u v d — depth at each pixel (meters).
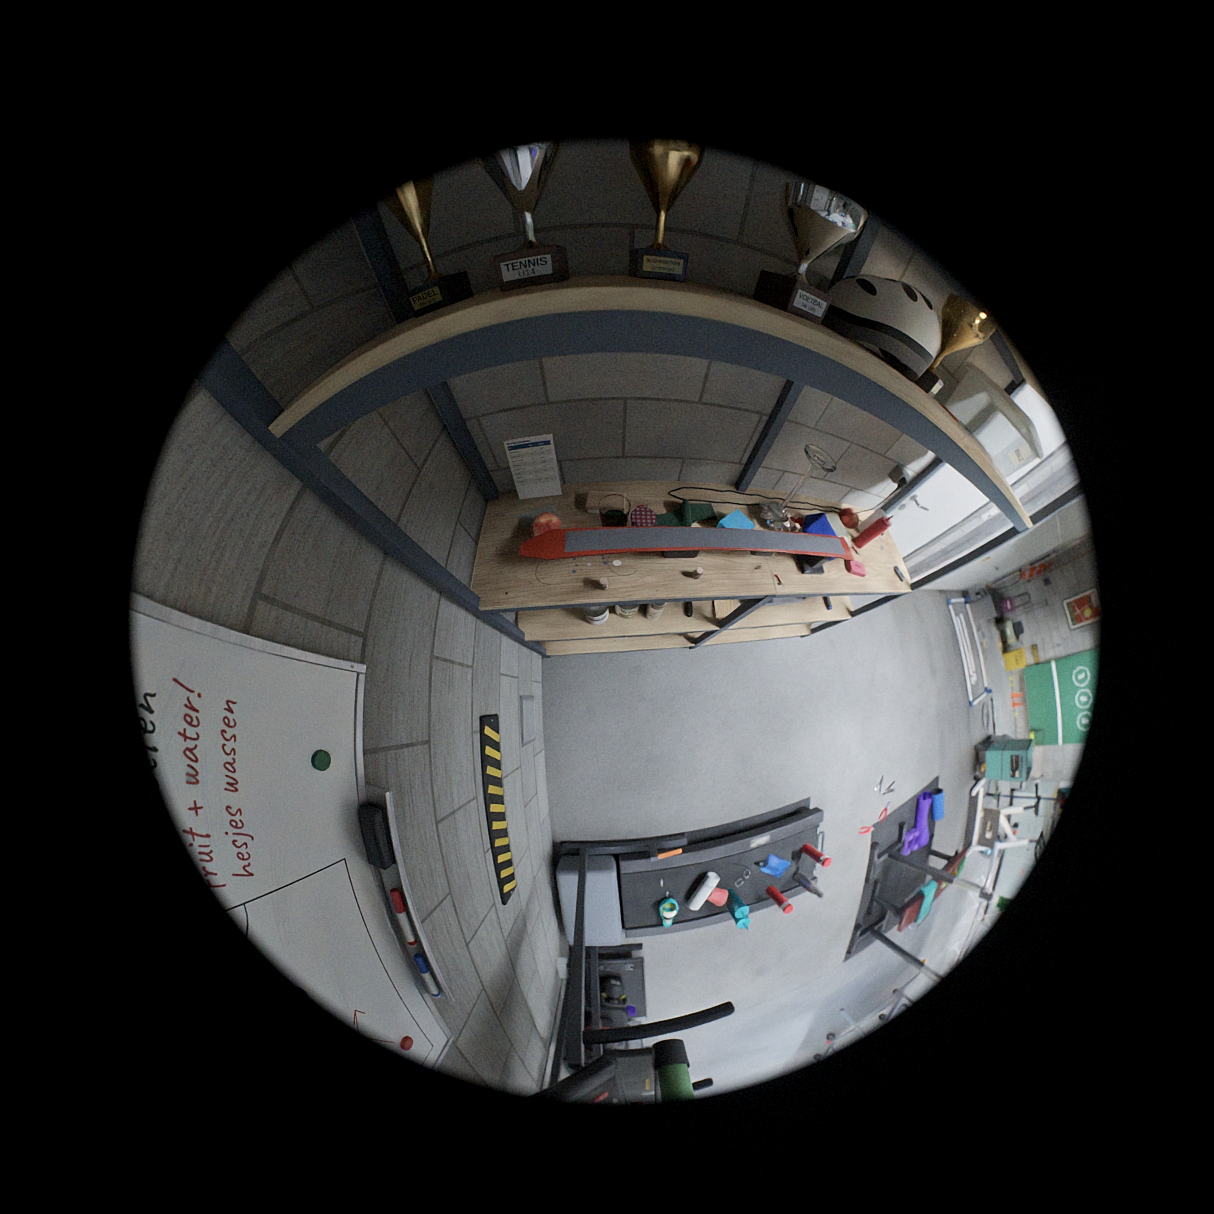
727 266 0.179
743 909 0.744
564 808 1.237
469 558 0.703
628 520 0.738
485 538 0.719
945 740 1.213
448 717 0.539
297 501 0.167
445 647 0.565
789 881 0.912
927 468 0.489
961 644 1.491
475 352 0.120
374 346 0.087
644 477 0.784
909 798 1.095
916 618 1.623
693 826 1.201
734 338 0.119
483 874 0.477
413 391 0.133
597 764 1.324
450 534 0.592
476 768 0.620
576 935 0.478
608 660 1.509
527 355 0.133
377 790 0.243
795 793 1.233
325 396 0.092
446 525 0.570
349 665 0.265
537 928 0.635
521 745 1.009
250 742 0.092
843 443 0.543
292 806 0.116
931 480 0.568
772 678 1.474
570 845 1.122
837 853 1.040
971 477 0.148
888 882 0.829
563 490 0.776
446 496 0.555
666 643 1.421
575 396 0.491
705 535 0.609
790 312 0.129
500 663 0.906
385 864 0.185
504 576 0.678
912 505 0.757
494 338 0.113
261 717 0.114
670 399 0.507
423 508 0.467
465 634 0.671
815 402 0.440
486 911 0.410
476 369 0.134
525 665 1.199
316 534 0.210
